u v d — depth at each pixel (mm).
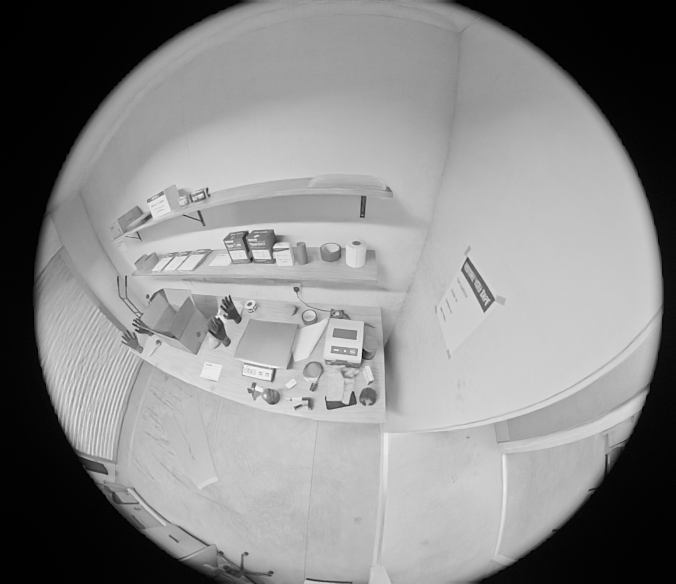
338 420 721
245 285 1141
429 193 638
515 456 871
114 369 871
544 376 168
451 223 552
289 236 849
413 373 846
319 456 1162
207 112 330
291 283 1091
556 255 164
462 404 400
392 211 723
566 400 503
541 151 127
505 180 258
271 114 410
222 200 470
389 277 1018
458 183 468
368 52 214
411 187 630
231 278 1095
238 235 699
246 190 528
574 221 112
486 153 291
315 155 556
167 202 496
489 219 347
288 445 1207
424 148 498
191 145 429
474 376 380
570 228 124
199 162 507
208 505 541
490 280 361
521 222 241
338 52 217
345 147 530
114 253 843
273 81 297
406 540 492
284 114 417
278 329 1000
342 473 1057
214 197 528
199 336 917
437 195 638
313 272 746
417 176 591
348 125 462
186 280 1120
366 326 1105
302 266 774
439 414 510
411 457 1139
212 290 1208
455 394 449
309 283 1094
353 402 778
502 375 280
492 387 301
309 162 578
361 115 429
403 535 544
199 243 868
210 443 1055
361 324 930
